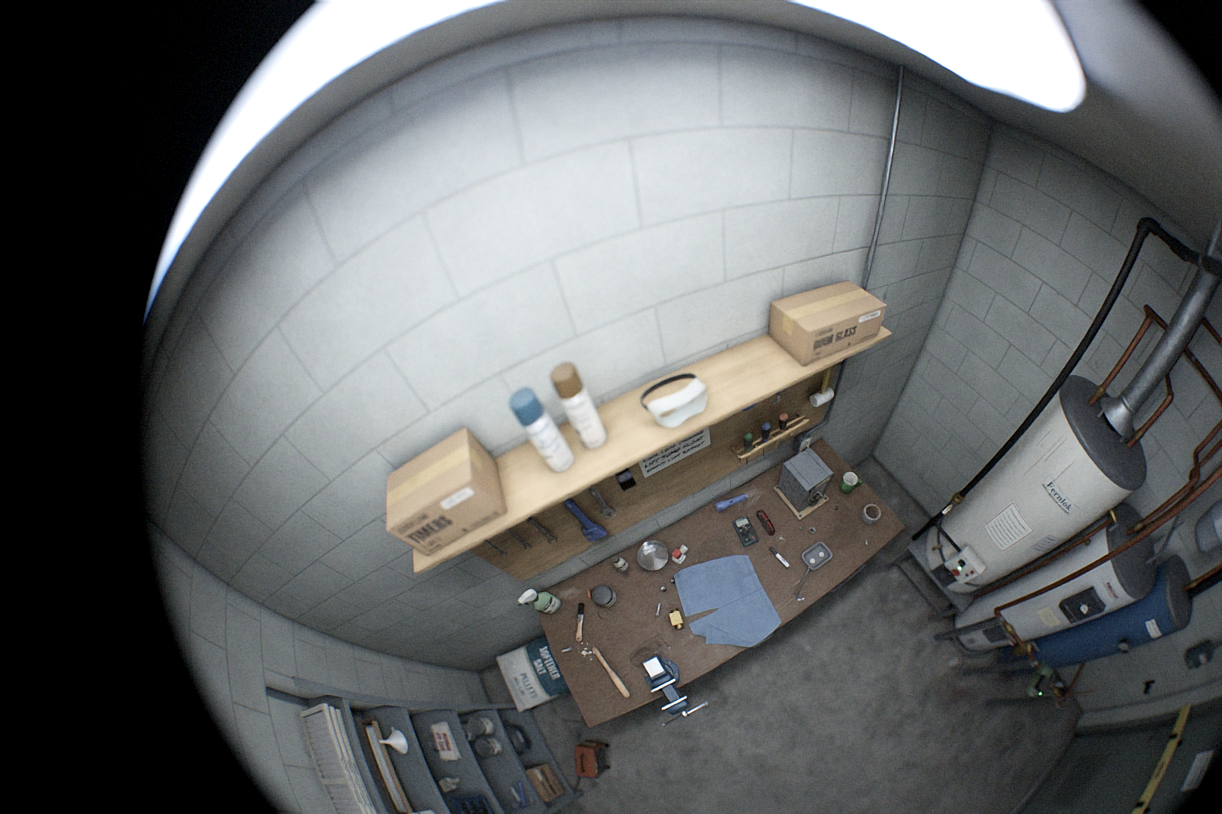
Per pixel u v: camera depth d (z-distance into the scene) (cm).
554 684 150.3
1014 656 150.8
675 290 80.4
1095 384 96.3
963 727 144.1
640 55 35.6
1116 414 73.8
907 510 258.4
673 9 27.2
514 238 50.3
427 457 61.5
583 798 123.9
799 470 155.3
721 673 189.6
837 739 155.8
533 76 29.9
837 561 152.2
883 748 146.8
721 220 72.6
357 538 60.9
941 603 207.8
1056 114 32.3
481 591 115.0
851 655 192.5
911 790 120.8
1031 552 115.6
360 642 80.9
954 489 219.4
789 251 90.3
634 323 80.5
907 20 13.3
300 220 17.2
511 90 29.8
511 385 71.1
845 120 64.5
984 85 25.4
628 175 54.0
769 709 173.1
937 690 167.1
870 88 58.2
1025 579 136.6
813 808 123.6
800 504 161.0
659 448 83.3
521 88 30.5
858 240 101.1
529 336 66.3
